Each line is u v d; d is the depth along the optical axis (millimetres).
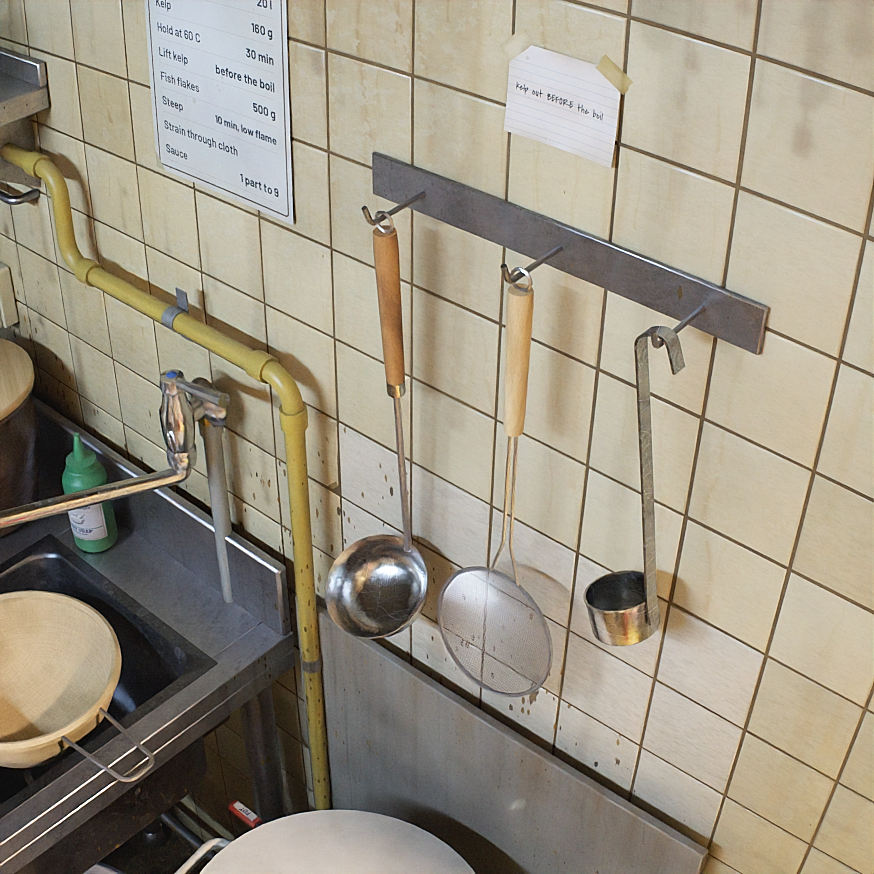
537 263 971
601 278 976
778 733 1083
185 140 1258
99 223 1451
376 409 1256
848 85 765
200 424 1410
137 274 1442
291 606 1558
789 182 830
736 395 948
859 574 943
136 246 1417
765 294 887
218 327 1378
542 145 961
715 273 908
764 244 867
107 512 1619
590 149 926
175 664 1534
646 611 1030
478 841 1459
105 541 1638
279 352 1321
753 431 952
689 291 924
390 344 1108
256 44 1120
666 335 890
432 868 1348
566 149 942
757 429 948
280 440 1398
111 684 1451
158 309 1353
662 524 1064
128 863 2156
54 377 1721
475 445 1180
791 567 989
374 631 1280
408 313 1158
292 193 1188
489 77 963
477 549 1250
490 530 1226
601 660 1201
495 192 1017
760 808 1144
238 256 1293
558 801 1305
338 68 1070
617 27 862
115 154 1364
